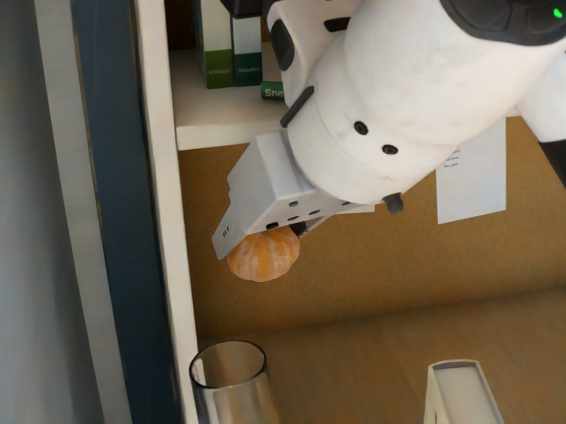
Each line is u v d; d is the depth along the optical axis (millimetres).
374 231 912
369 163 415
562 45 323
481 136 887
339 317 953
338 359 888
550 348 887
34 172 673
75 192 893
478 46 319
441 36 324
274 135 489
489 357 878
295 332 937
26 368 511
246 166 509
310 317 945
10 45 603
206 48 646
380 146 403
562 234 970
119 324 887
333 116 410
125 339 897
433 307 973
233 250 638
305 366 879
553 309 956
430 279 957
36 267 620
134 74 771
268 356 897
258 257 630
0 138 521
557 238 971
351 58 378
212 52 648
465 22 317
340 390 839
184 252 626
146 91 566
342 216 895
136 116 790
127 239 845
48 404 581
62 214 862
